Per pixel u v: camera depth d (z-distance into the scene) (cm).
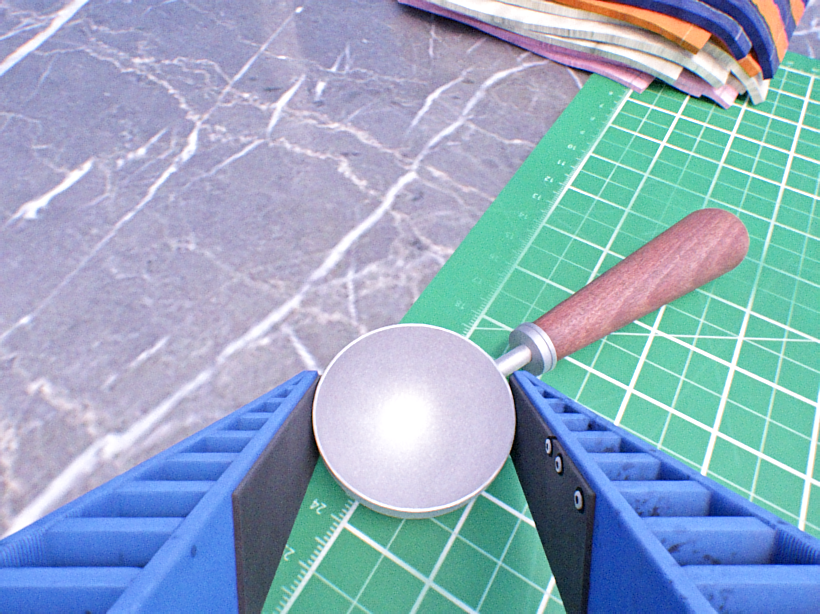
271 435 9.0
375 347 13.8
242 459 7.8
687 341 16.6
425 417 14.5
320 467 13.8
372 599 12.0
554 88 25.7
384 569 12.4
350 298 17.5
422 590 12.1
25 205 19.6
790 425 14.9
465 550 12.7
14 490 13.4
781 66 27.1
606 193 20.7
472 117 24.0
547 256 18.5
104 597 5.0
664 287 15.3
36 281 17.5
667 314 17.2
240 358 16.0
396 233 19.4
